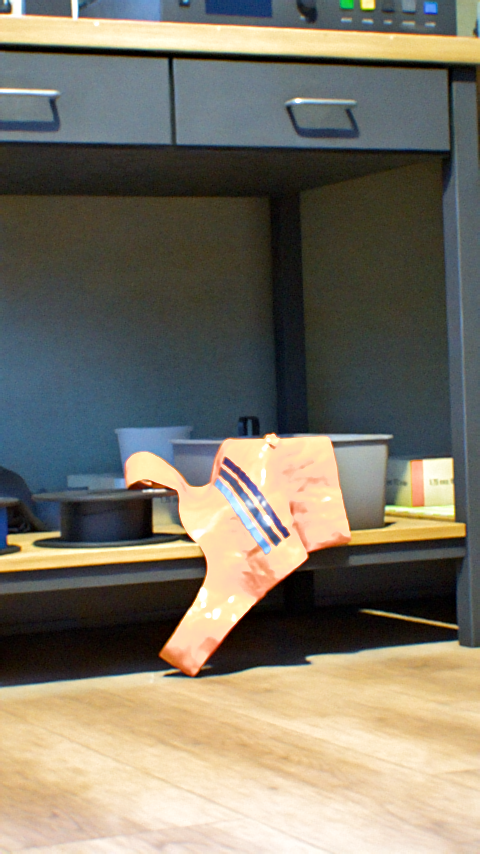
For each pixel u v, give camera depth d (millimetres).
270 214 3285
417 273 3441
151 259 3226
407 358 3433
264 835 1656
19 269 3129
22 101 2459
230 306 3287
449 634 2921
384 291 3413
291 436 2959
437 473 3095
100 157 2607
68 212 3164
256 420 3181
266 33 2593
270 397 3320
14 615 3113
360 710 2271
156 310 3230
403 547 2719
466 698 2329
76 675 2639
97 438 3187
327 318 3366
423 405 3447
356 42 2650
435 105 2714
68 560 2499
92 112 2499
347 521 2686
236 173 2862
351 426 3386
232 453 2661
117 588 3187
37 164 2659
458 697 2338
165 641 2959
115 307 3199
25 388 3134
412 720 2191
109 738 2148
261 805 1775
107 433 3194
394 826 1671
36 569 2492
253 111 2595
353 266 3387
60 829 1707
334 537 2637
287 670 2613
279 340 3275
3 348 3118
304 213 3346
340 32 2641
